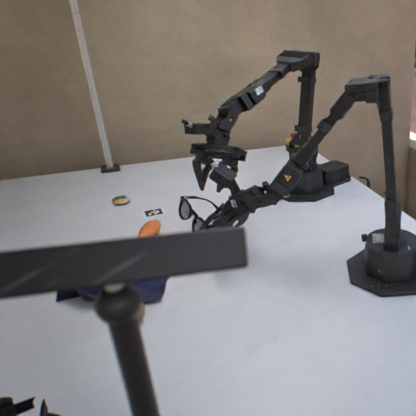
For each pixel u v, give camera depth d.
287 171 0.912
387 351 0.789
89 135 1.680
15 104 1.538
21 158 1.602
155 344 0.791
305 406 0.676
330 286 0.969
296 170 0.913
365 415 0.664
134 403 0.317
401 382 0.724
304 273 1.014
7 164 1.589
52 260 0.261
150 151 1.805
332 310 0.892
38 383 0.704
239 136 1.961
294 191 1.413
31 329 0.820
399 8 2.115
